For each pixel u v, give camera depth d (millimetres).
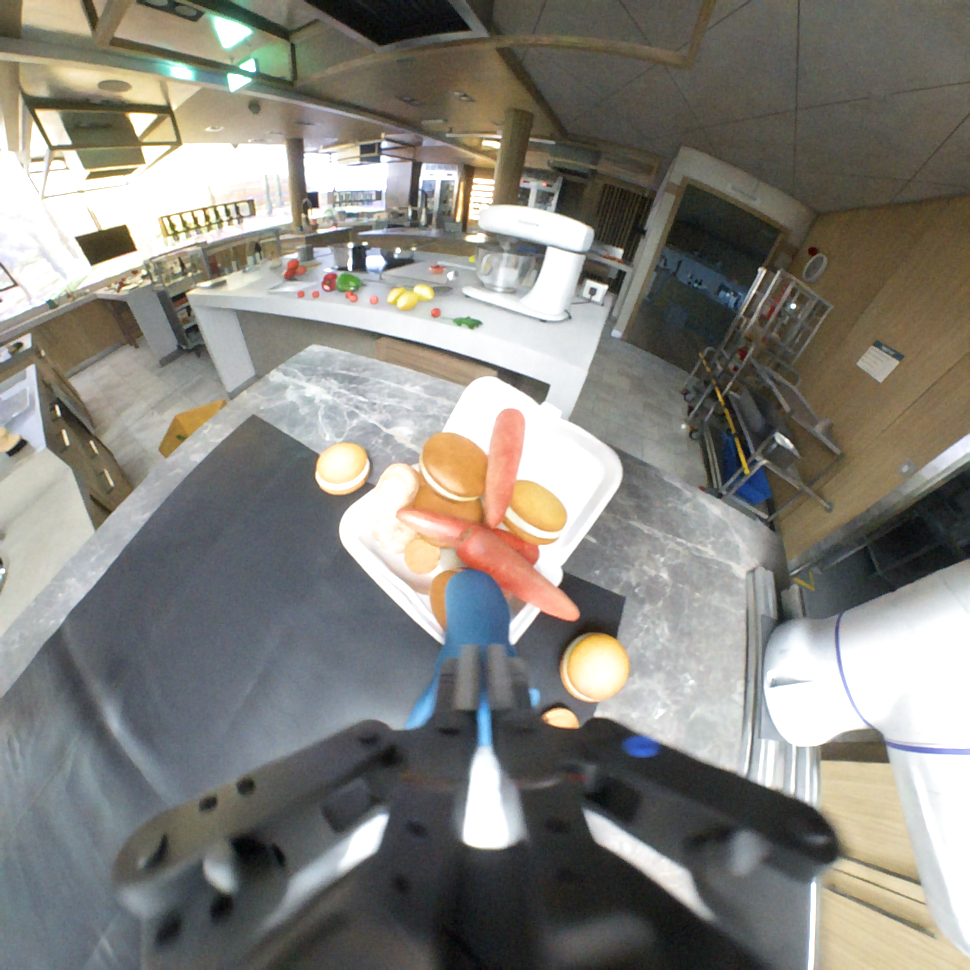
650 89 841
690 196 2638
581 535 330
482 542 255
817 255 1273
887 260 676
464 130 2270
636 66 677
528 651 315
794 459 1264
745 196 1494
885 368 778
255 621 269
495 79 1024
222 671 220
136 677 169
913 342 598
